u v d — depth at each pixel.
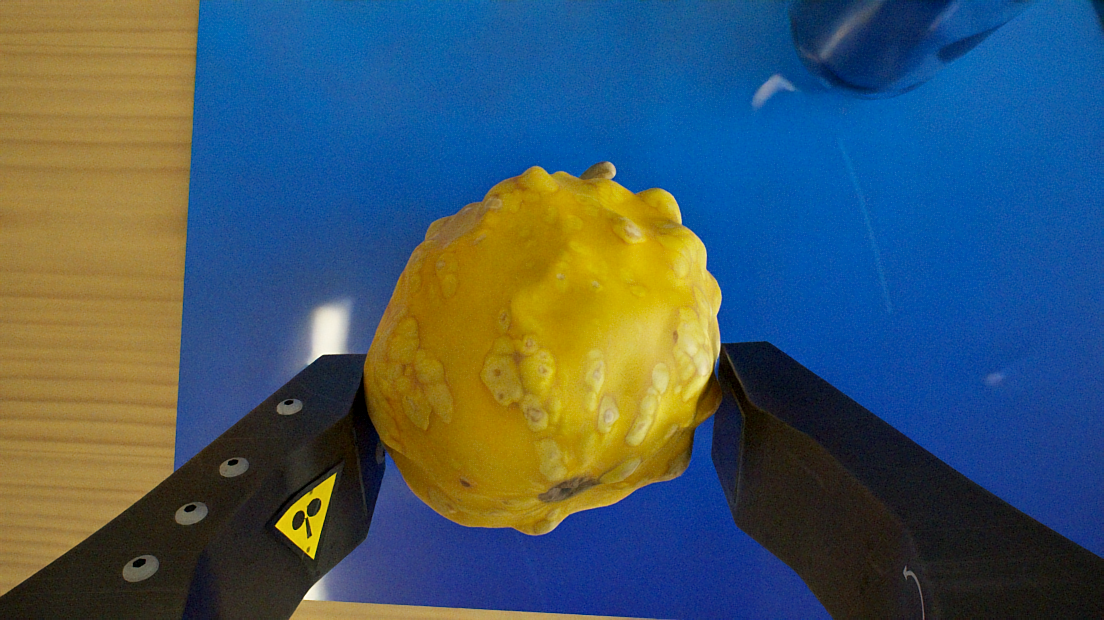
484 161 0.185
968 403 0.179
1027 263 0.180
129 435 0.188
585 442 0.112
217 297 0.187
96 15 0.191
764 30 0.184
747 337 0.182
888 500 0.101
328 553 0.125
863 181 0.182
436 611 0.183
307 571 0.121
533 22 0.186
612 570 0.181
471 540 0.183
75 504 0.188
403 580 0.183
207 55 0.189
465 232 0.126
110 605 0.087
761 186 0.183
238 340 0.186
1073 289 0.179
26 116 0.191
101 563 0.093
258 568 0.108
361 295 0.186
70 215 0.190
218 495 0.104
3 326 0.190
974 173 0.181
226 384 0.186
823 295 0.181
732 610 0.180
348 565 0.183
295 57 0.188
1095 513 0.177
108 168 0.190
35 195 0.191
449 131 0.186
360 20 0.188
